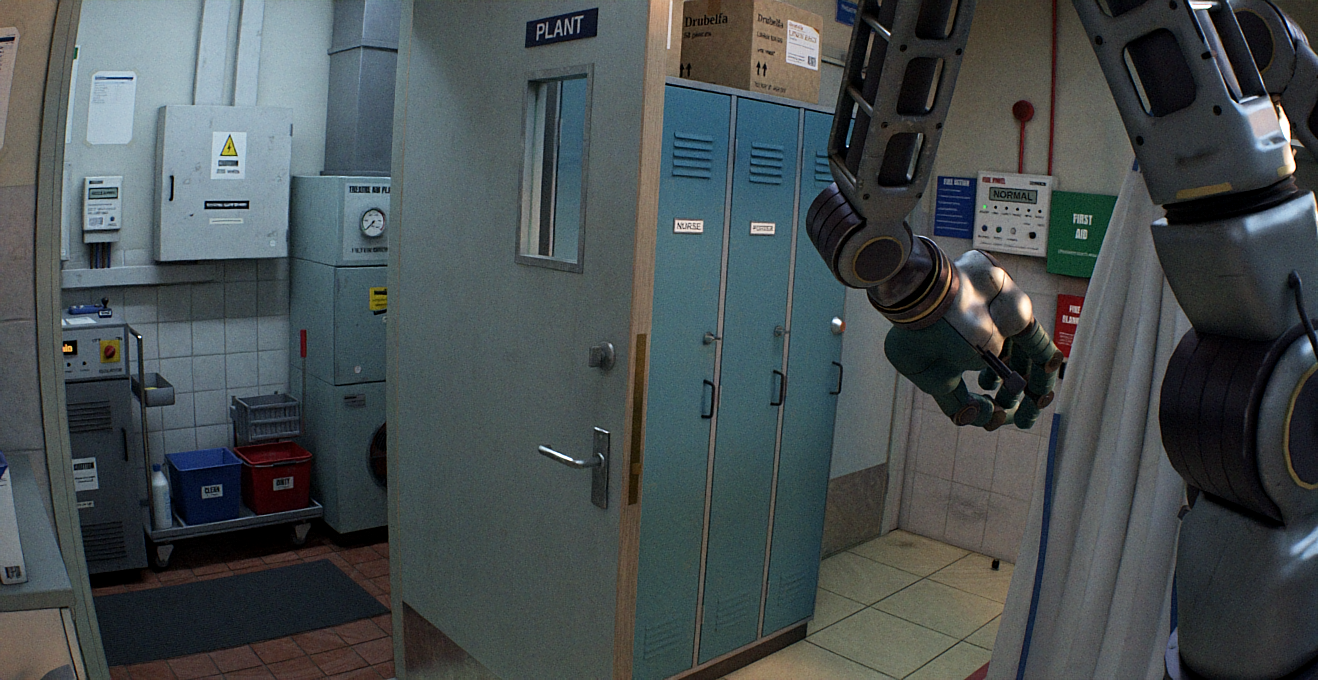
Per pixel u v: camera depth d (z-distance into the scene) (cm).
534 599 195.3
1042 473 119.7
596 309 172.5
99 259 322.5
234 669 257.9
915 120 69.9
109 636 258.5
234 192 347.2
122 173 324.0
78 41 297.7
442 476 222.8
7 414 167.4
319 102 380.4
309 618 300.3
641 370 167.8
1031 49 365.2
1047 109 363.1
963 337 84.7
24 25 154.7
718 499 267.1
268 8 355.1
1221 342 50.9
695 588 266.4
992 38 378.4
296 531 359.8
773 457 281.9
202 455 352.5
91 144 311.6
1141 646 108.9
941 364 89.0
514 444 196.8
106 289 326.6
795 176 269.7
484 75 198.3
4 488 108.4
